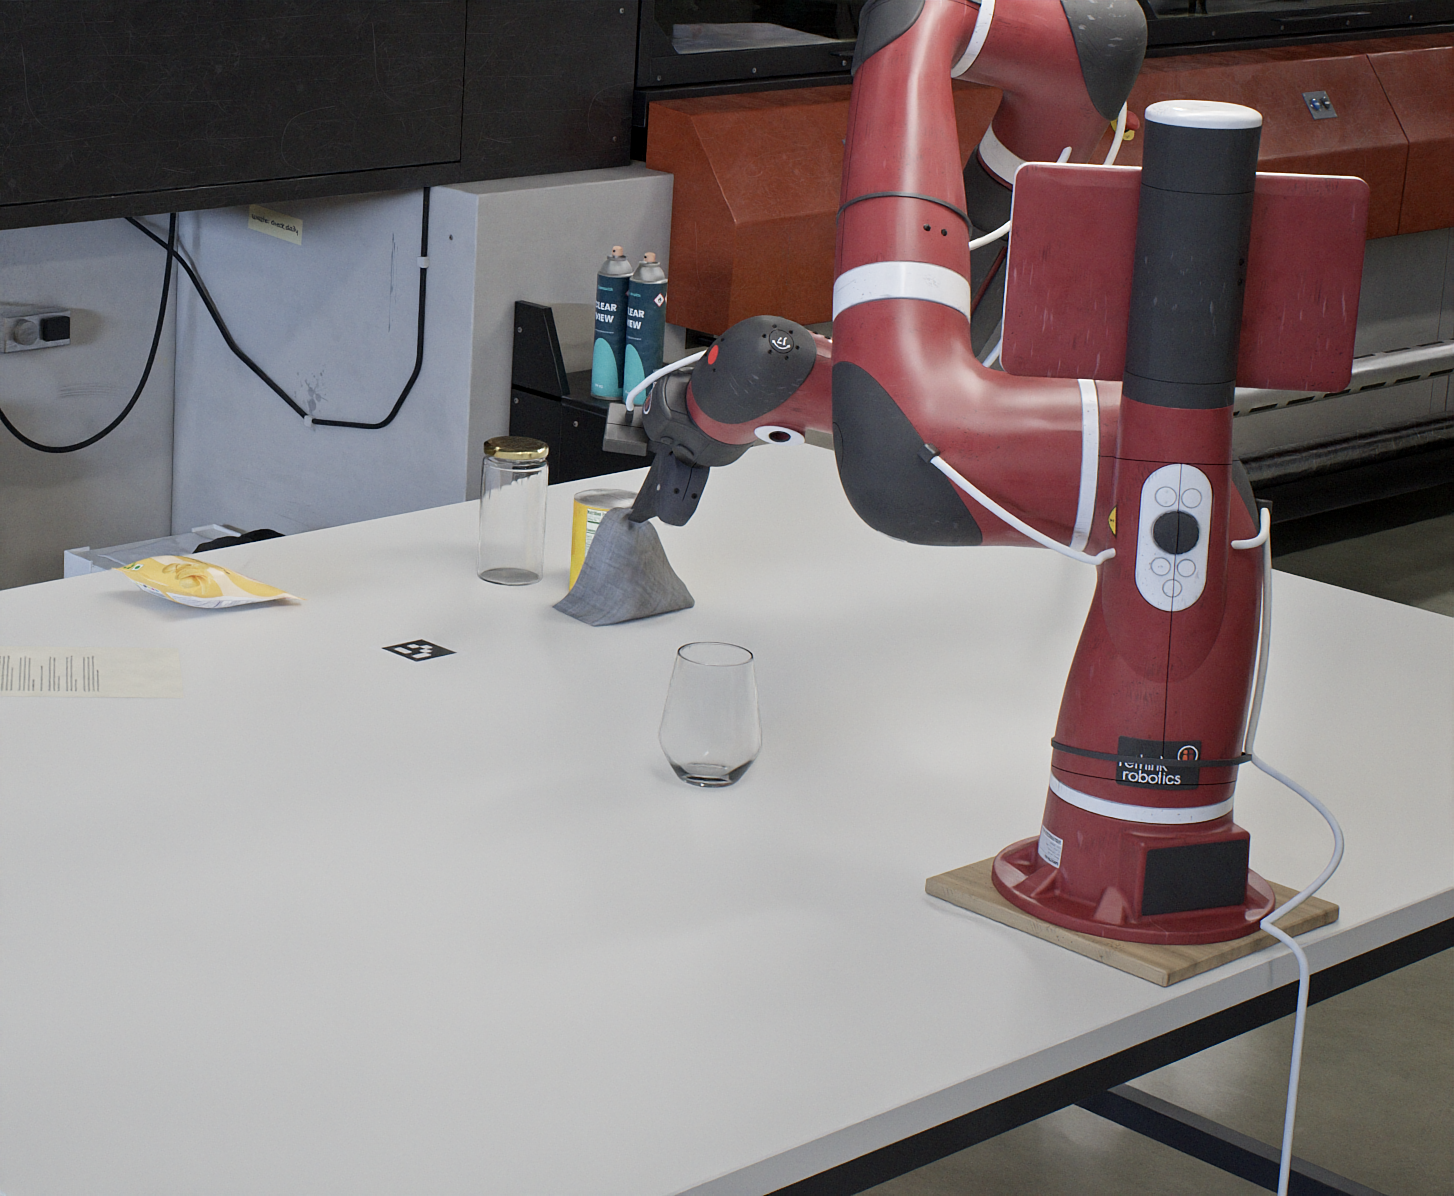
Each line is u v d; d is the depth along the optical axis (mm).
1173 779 2377
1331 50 6596
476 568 3338
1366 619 3249
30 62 4718
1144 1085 4141
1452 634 3206
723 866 2530
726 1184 2019
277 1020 2221
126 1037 2187
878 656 3080
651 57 5507
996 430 2431
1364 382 6306
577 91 5418
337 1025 2216
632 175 5425
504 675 2989
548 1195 1979
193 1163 2007
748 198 5398
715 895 2470
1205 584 2368
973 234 2765
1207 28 6460
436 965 2322
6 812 2601
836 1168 2105
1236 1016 2383
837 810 2661
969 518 2443
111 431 5829
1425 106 6633
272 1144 2036
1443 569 6602
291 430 5640
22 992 2255
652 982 2303
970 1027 2242
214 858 2515
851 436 2475
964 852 2575
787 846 2577
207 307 5762
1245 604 2399
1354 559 6658
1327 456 6739
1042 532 2447
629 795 2682
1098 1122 4031
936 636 3149
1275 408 6153
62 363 5732
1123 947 2358
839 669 3036
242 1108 2085
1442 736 2893
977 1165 3905
